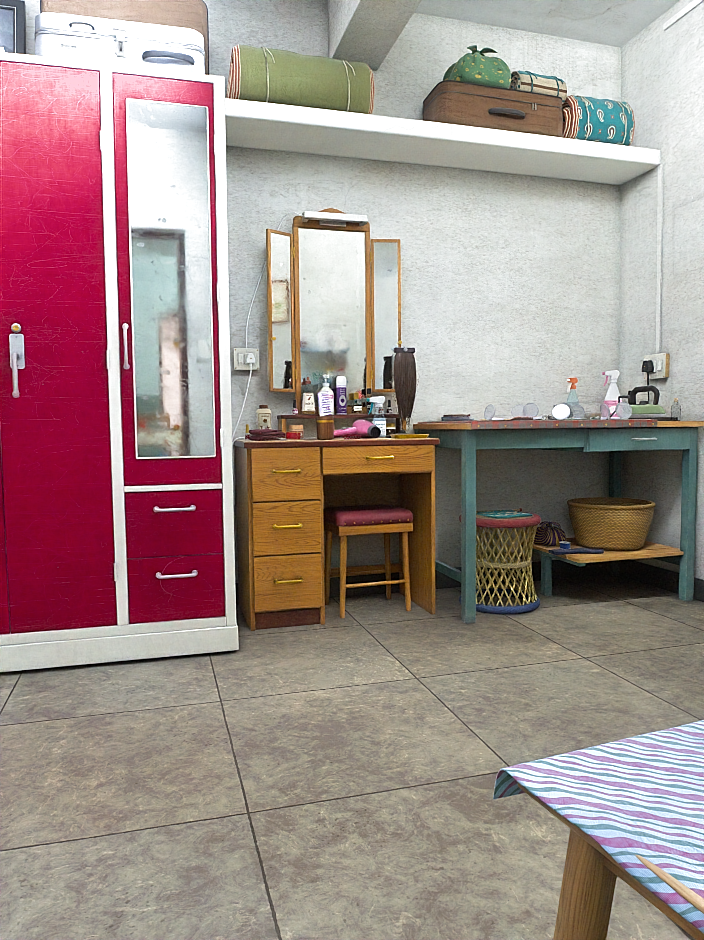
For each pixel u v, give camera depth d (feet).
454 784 4.994
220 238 7.588
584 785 2.090
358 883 3.913
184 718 6.185
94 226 7.237
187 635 7.755
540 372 11.230
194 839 4.352
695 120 9.773
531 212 10.999
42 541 7.304
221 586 7.856
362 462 9.011
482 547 9.561
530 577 9.689
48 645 7.357
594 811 1.938
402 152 9.945
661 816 1.916
